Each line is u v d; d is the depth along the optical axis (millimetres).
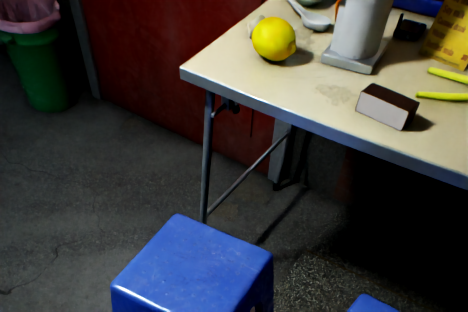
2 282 1551
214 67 981
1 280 1555
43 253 1626
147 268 1011
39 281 1556
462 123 881
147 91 1947
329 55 978
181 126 1979
